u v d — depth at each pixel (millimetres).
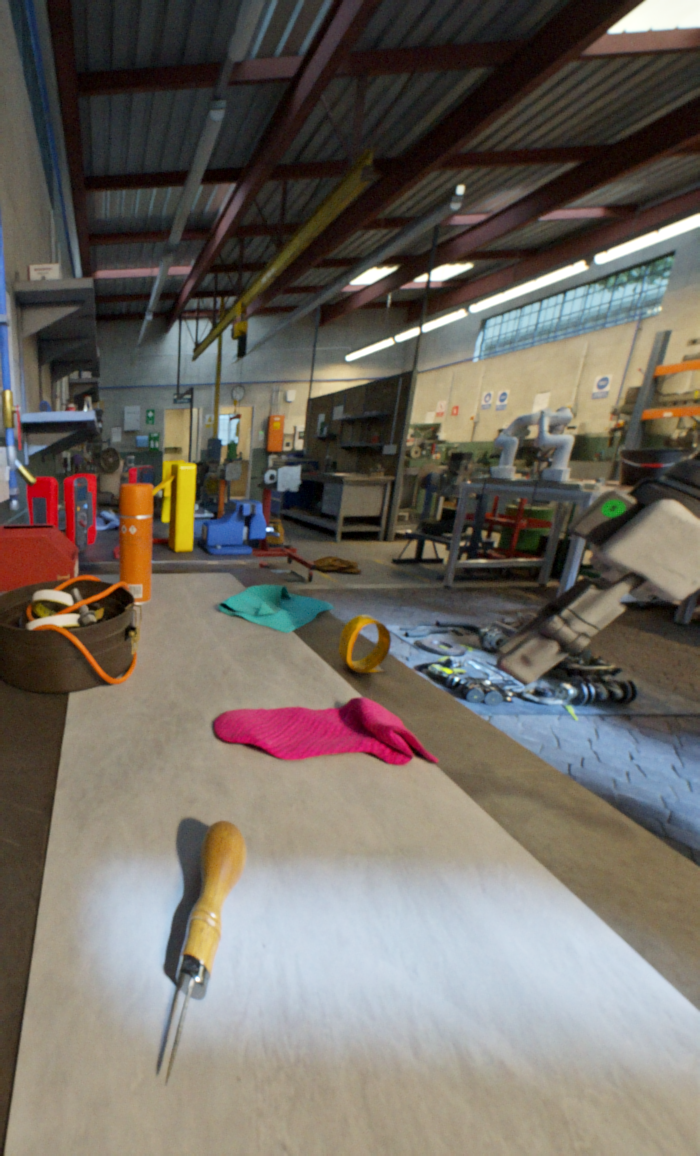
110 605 658
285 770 385
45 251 2024
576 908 265
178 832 326
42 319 1342
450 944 248
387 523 5960
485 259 6435
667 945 247
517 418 3462
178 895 279
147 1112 188
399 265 6955
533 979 230
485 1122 182
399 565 4804
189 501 1206
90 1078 198
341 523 6004
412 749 408
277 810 343
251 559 1149
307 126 3654
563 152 4036
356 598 3792
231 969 239
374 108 3471
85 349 1937
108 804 353
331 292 5158
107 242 5501
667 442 4499
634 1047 204
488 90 3084
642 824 1486
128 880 290
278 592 797
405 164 3931
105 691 522
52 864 303
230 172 4198
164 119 3576
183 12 2633
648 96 3431
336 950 246
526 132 3814
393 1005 221
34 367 1666
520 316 6707
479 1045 206
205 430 9764
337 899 274
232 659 594
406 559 4847
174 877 291
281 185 4315
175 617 751
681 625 3043
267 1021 216
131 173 4238
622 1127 180
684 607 3029
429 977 232
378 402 6134
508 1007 219
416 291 8247
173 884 286
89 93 3083
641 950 245
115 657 535
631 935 252
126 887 285
